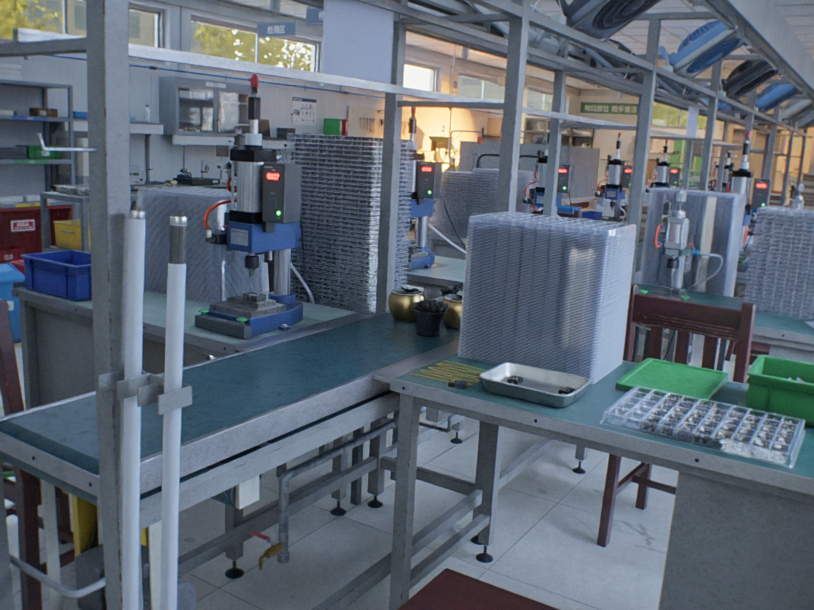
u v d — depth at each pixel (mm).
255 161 2230
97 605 1683
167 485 1196
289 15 9622
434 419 2198
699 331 2343
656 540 2716
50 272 2655
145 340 2769
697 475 1583
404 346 2255
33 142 7156
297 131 10281
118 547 1295
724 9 3044
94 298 1223
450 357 2164
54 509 1652
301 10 9212
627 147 18134
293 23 8093
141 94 8099
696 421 1670
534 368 1966
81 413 1586
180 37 8391
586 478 3216
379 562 2114
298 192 2258
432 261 3784
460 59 13589
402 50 2536
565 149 9807
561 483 3156
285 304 2463
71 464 1337
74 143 7109
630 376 2009
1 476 1559
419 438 3069
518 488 3090
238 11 8990
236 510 2307
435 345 2285
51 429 1492
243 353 2094
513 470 2787
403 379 1940
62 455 1392
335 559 2491
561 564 2529
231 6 8951
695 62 3846
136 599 1293
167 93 8215
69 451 1400
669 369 2099
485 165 10422
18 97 6956
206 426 1557
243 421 1594
